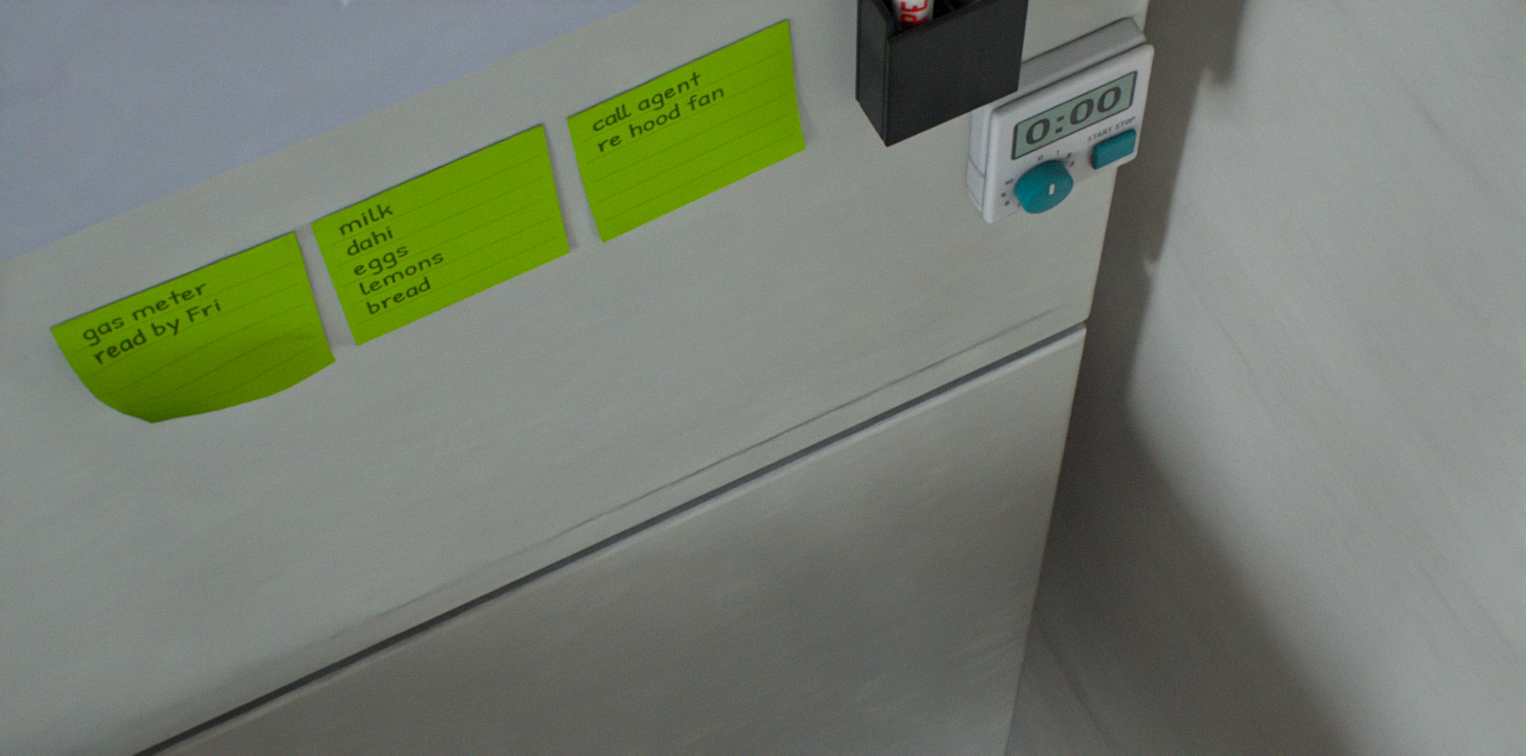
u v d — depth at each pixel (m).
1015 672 1.417
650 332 0.892
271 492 0.859
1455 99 0.792
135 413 0.750
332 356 0.800
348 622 0.968
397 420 0.859
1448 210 0.826
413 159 0.738
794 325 0.940
